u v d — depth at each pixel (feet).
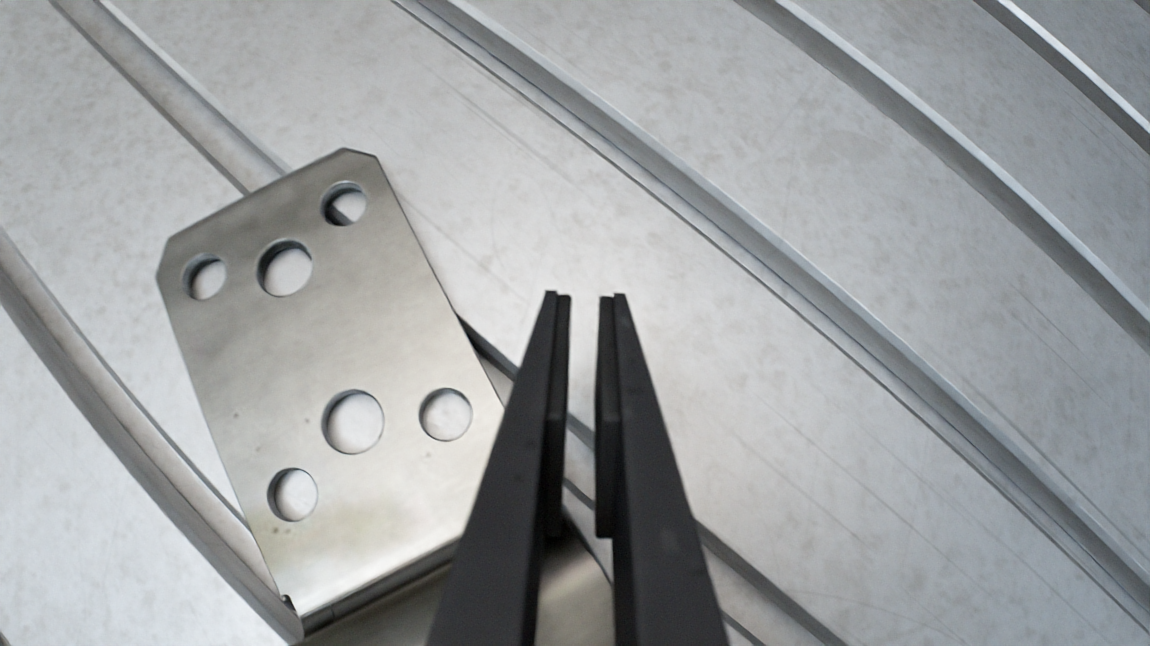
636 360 0.267
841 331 0.483
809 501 0.412
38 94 0.453
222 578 0.379
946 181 0.476
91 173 0.438
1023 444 0.429
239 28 0.474
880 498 0.415
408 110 0.462
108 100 0.454
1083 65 0.524
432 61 0.474
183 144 0.447
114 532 0.380
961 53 0.510
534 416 0.228
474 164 0.455
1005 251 0.466
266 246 0.414
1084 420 0.437
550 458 0.242
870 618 0.396
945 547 0.409
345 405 0.410
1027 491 0.452
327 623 0.355
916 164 0.478
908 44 0.507
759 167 0.467
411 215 0.443
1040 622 0.399
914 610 0.398
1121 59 0.530
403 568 0.373
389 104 0.463
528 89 0.517
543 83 0.502
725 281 0.444
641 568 0.167
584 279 0.439
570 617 0.252
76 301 0.414
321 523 0.375
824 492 0.414
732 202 0.461
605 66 0.481
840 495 0.414
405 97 0.465
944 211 0.470
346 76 0.467
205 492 0.428
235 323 0.401
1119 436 0.436
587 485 0.446
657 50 0.487
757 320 0.439
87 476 0.387
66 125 0.447
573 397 0.420
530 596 0.180
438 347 0.405
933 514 0.414
